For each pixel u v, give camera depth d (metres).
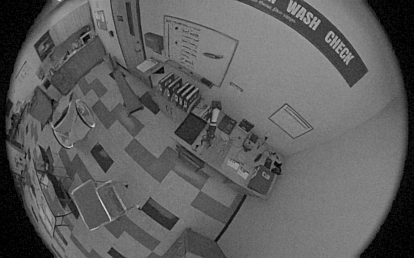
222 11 0.678
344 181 0.463
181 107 1.637
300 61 0.648
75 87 2.085
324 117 0.789
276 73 0.854
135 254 1.040
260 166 1.334
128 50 1.804
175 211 1.615
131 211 1.440
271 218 0.985
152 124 2.167
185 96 1.486
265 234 0.856
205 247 1.048
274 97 1.039
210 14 0.743
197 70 1.344
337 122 0.703
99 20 1.390
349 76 0.409
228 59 1.014
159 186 1.743
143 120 2.162
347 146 0.590
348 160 0.518
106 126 1.938
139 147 1.940
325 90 0.642
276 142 1.483
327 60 0.487
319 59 0.530
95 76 2.364
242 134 1.586
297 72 0.725
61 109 1.724
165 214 1.558
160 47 1.285
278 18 0.512
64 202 0.743
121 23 1.256
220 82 1.295
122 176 1.658
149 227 1.390
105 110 2.064
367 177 0.246
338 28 0.265
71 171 1.331
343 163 0.563
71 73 1.772
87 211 0.652
